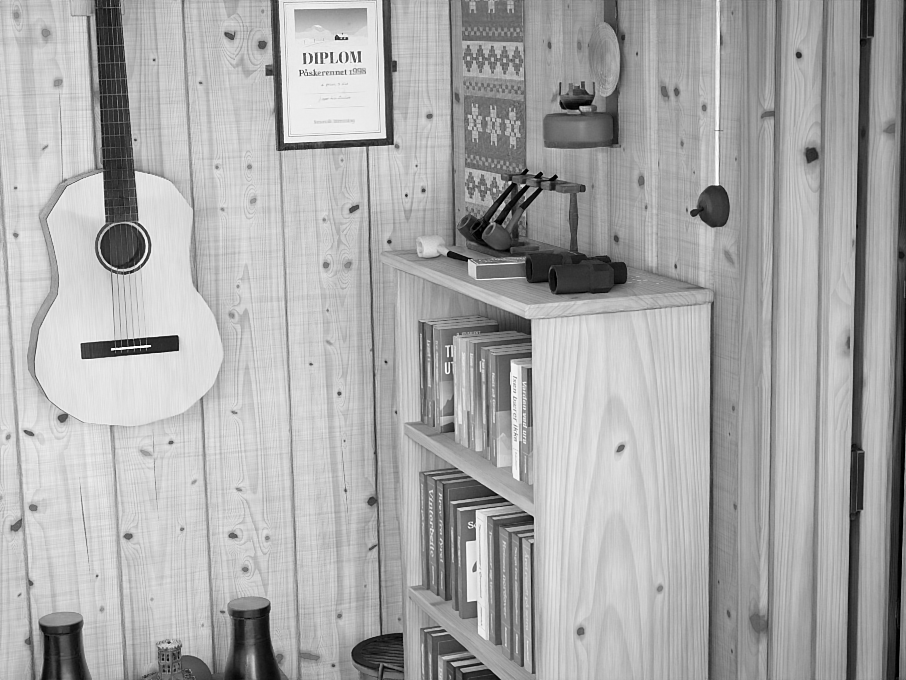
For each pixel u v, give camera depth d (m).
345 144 3.482
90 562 3.455
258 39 3.404
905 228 4.212
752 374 2.515
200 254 3.437
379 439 3.637
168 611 3.529
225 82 3.395
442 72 3.550
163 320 3.281
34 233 3.312
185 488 3.500
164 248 3.267
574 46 3.010
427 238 2.970
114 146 3.208
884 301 2.552
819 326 2.489
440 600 3.087
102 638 3.489
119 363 3.261
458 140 3.553
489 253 2.989
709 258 2.644
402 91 3.526
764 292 2.469
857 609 2.633
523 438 2.693
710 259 2.642
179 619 3.540
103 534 3.455
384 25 3.476
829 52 2.416
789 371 2.492
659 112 2.744
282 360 3.529
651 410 2.600
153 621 3.521
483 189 3.446
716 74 2.556
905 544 4.289
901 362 4.273
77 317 3.224
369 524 3.655
